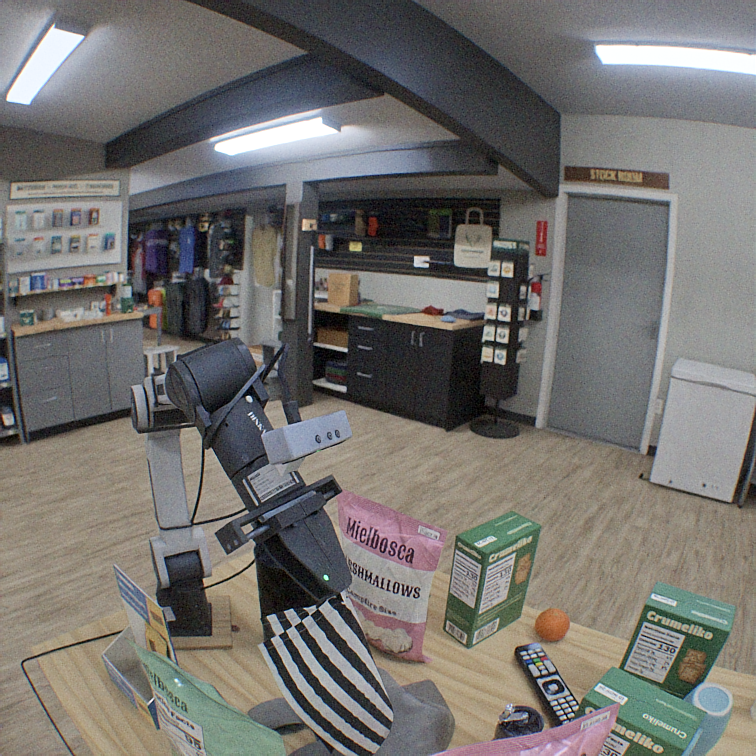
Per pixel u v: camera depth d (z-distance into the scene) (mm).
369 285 5274
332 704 422
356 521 757
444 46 2255
